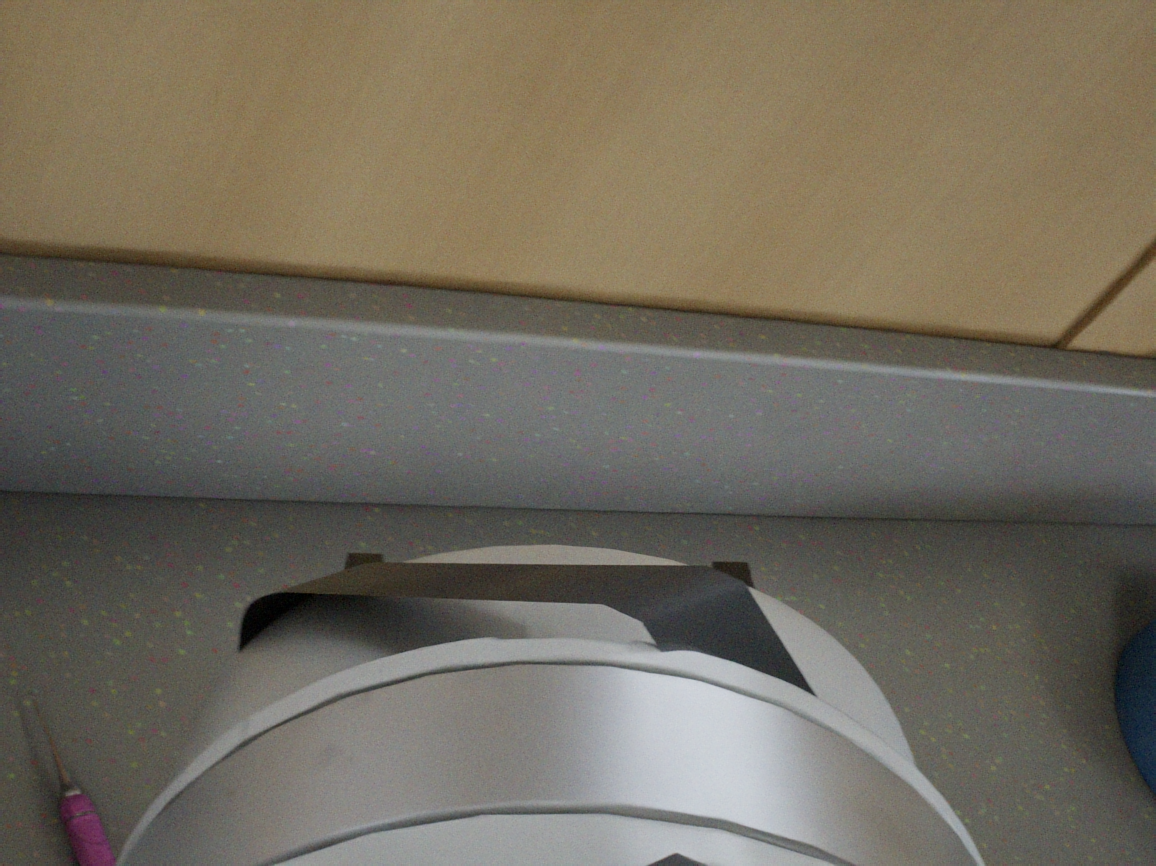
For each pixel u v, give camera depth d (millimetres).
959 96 506
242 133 451
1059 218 571
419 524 580
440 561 181
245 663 176
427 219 498
